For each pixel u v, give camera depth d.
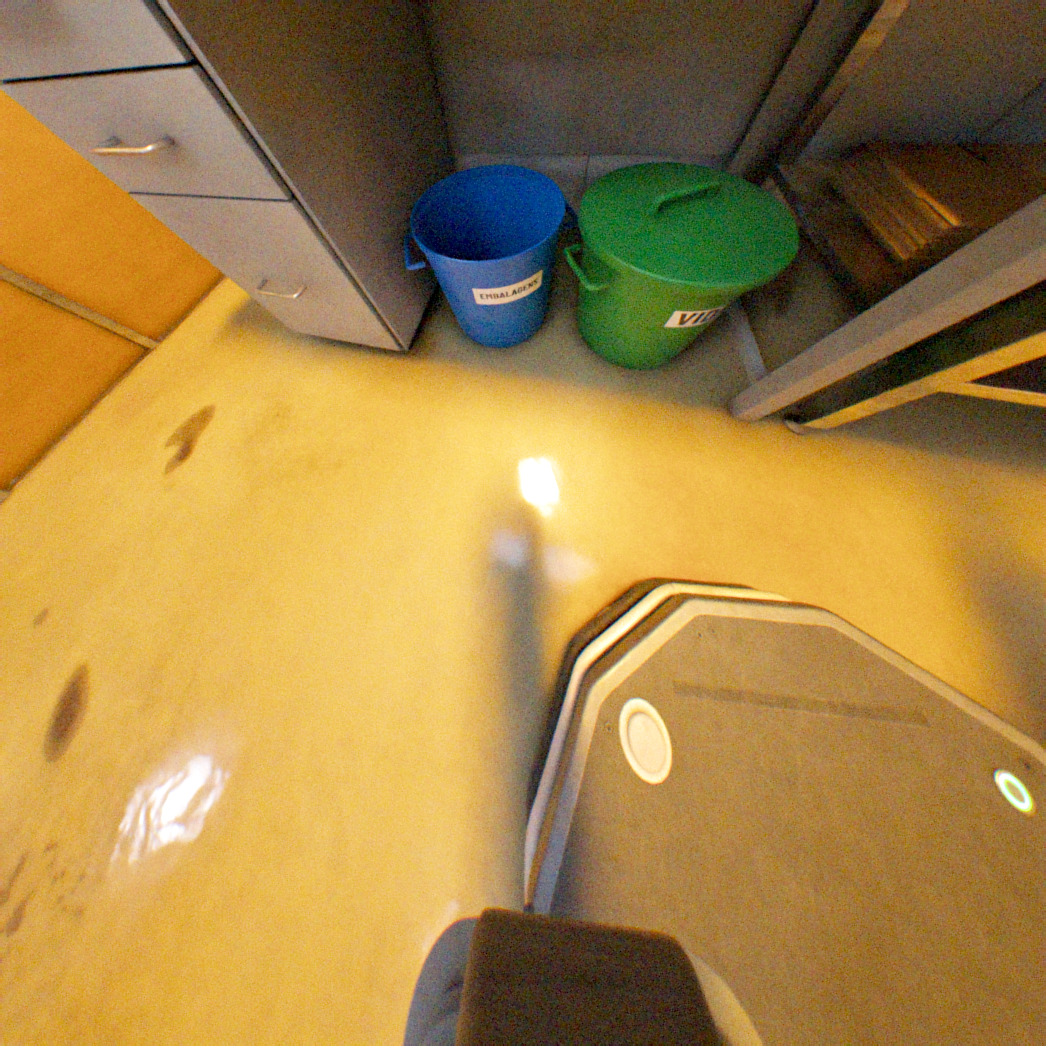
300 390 0.859
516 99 0.828
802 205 0.684
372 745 0.461
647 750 0.287
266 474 0.727
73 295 0.846
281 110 0.407
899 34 0.617
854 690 0.300
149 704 0.515
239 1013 0.353
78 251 0.845
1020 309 0.346
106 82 0.360
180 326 1.075
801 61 0.625
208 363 0.957
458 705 0.476
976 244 0.311
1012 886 0.236
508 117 0.869
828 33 0.639
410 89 0.712
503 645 0.510
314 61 0.449
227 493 0.710
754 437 0.657
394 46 0.635
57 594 0.626
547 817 0.289
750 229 0.500
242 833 0.427
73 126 0.434
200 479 0.737
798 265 0.930
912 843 0.250
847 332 0.437
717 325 0.835
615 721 0.305
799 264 0.932
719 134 0.778
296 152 0.436
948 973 0.220
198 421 0.835
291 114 0.422
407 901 0.383
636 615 0.400
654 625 0.345
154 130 0.402
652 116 0.782
